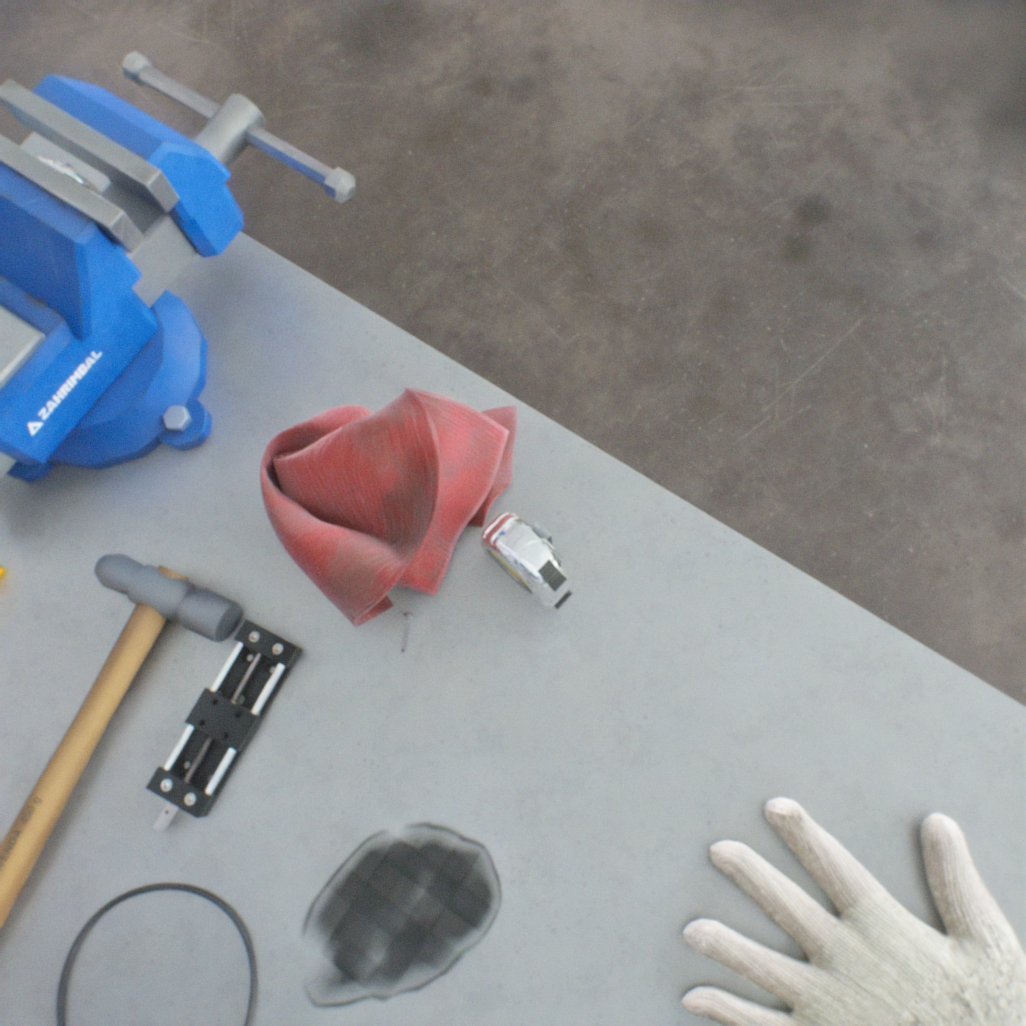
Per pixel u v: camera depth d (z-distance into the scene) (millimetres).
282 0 1875
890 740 556
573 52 1807
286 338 655
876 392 1564
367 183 1732
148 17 1875
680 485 1527
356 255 1685
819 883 525
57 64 1847
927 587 1460
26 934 541
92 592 603
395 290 1660
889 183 1688
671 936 528
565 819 549
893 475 1518
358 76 1809
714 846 532
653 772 556
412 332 1633
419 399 546
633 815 549
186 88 631
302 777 562
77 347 556
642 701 569
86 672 587
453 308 1644
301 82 1810
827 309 1615
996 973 493
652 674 573
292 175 1744
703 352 1599
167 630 594
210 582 602
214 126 611
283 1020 522
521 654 580
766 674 571
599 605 588
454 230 1693
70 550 613
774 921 528
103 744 573
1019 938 521
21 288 550
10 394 535
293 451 583
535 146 1743
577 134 1748
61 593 604
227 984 529
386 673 580
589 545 600
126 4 1888
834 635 576
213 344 656
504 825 550
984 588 1456
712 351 1599
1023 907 526
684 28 1814
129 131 519
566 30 1824
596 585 592
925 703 562
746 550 595
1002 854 535
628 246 1669
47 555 612
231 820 556
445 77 1800
